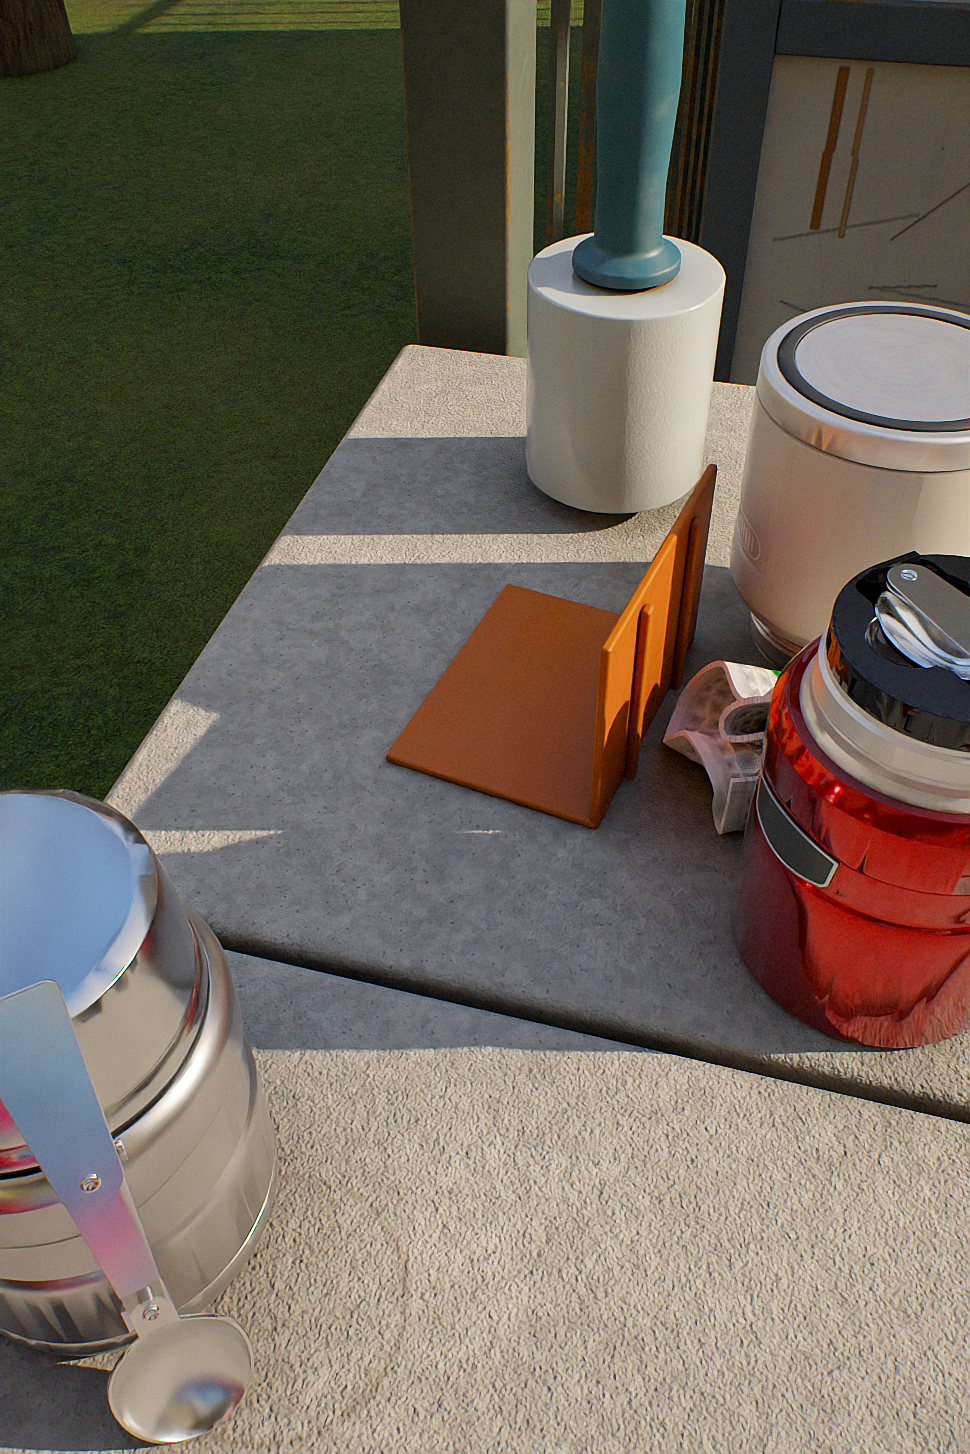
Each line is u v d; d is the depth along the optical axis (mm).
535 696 516
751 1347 337
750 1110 387
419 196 705
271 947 438
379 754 499
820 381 450
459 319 750
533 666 529
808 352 465
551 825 471
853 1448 320
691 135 1614
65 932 267
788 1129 382
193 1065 291
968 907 348
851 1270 351
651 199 521
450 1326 343
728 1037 406
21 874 279
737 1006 413
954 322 479
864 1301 345
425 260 730
